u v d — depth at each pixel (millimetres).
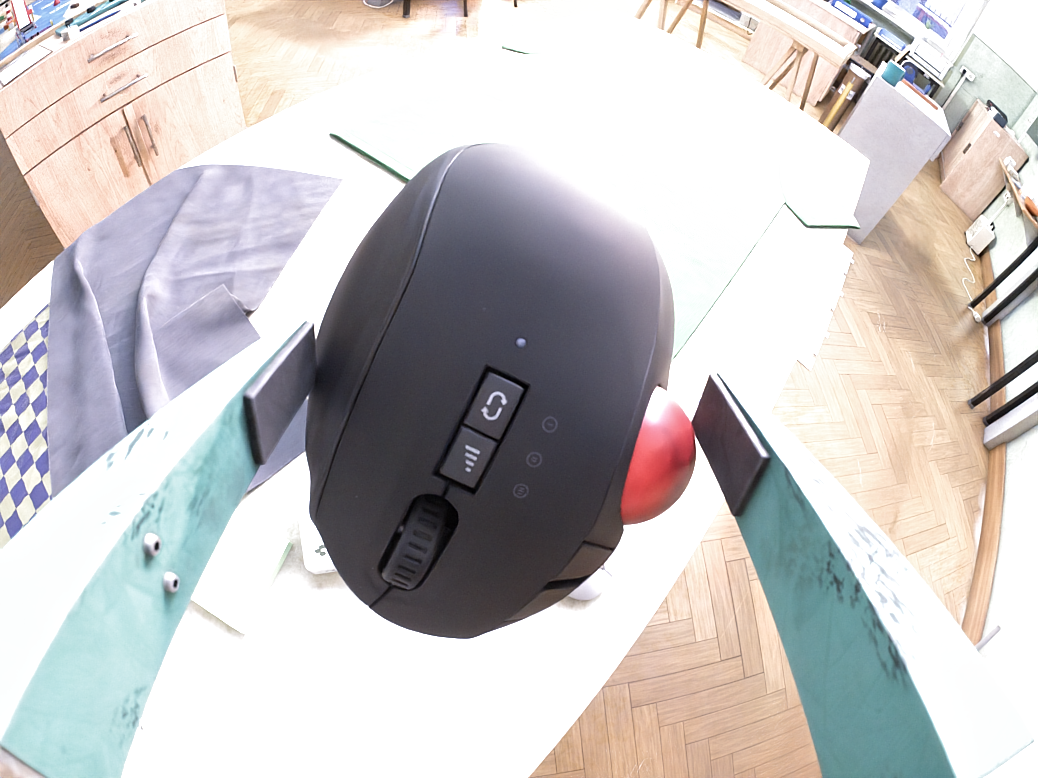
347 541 101
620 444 92
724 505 1192
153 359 344
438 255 90
